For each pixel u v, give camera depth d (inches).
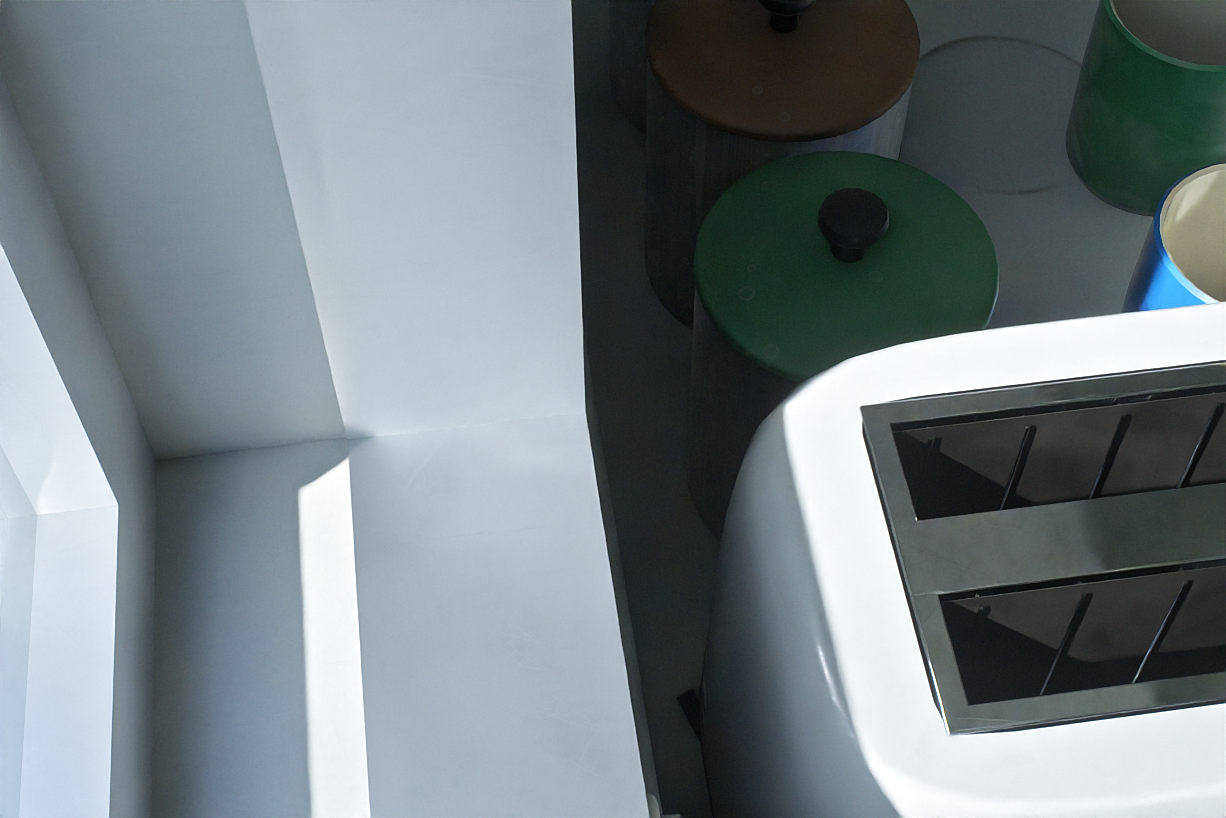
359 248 14.40
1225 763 17.28
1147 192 30.67
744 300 23.29
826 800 17.93
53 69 12.50
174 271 14.43
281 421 16.34
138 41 12.40
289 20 12.34
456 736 14.83
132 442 15.53
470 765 14.68
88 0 12.05
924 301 23.18
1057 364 20.11
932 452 20.21
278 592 15.73
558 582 15.69
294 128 13.20
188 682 15.22
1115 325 20.45
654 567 27.18
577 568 15.78
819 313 23.03
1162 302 26.23
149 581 15.56
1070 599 18.86
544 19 12.66
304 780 14.69
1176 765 17.27
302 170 13.57
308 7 12.27
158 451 16.45
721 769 22.78
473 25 12.62
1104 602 19.04
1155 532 18.77
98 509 14.62
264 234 14.22
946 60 33.63
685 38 26.17
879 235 22.87
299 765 14.77
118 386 15.21
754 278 23.43
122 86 12.72
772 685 18.88
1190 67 28.19
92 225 13.85
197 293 14.70
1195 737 17.44
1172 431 20.59
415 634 15.40
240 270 14.54
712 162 26.21
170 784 14.67
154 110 12.96
